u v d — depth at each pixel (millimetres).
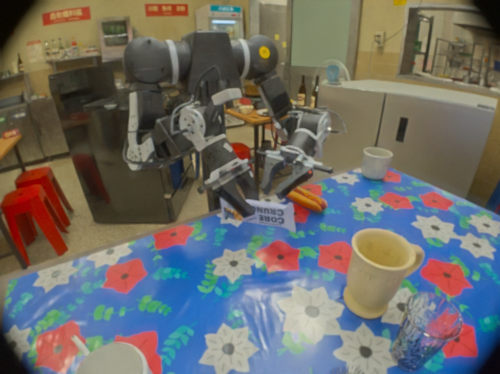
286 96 722
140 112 548
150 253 511
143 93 541
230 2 4035
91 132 1607
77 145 1651
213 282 445
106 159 1702
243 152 2103
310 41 2761
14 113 2789
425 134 1159
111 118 1563
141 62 522
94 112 1542
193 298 415
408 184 758
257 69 664
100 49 3466
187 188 2300
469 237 528
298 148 509
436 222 584
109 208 1901
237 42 630
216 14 3520
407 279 436
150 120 571
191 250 519
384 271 314
